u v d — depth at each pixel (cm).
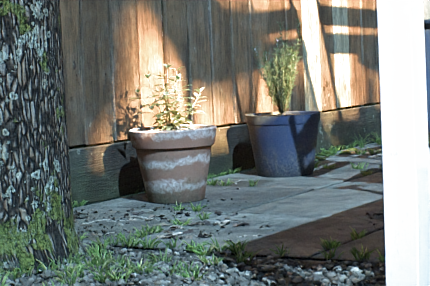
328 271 196.2
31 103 202.6
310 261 206.2
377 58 457.2
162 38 326.0
